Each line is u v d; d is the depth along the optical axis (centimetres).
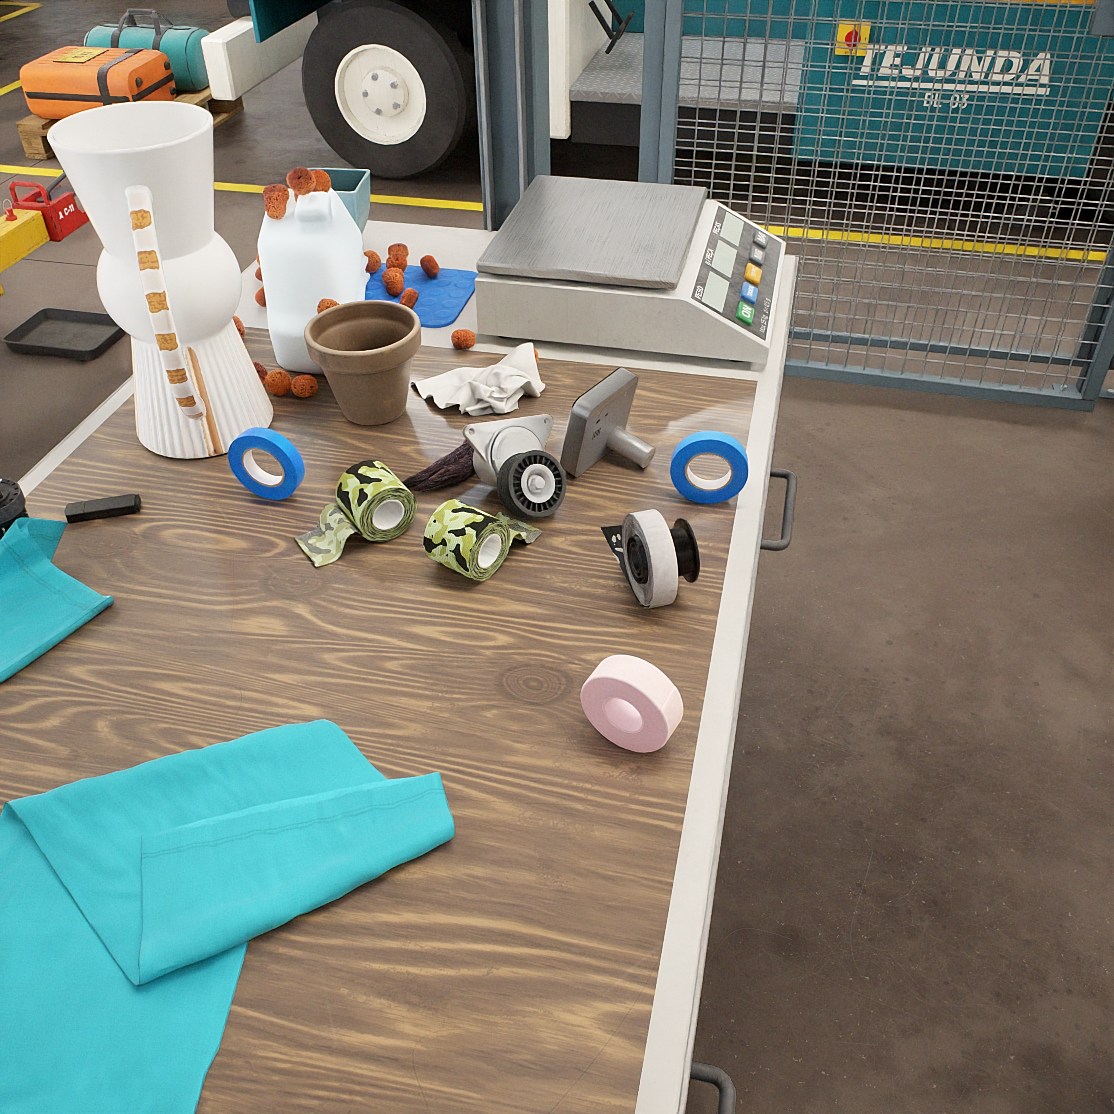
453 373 117.3
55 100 429.4
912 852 176.6
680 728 77.4
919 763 191.1
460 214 392.6
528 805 72.2
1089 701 202.3
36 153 442.4
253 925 63.8
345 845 69.0
